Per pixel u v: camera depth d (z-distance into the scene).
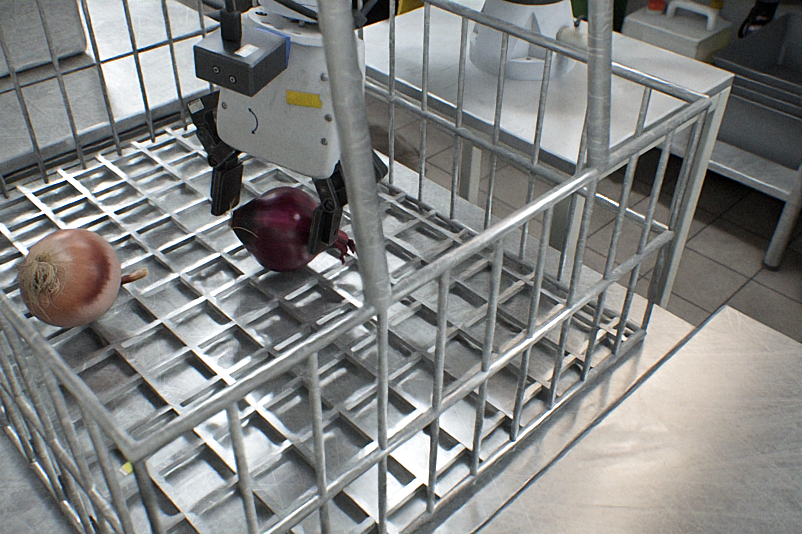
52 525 0.479
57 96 0.873
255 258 0.634
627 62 0.953
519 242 0.709
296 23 0.555
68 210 0.738
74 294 0.562
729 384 0.537
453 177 0.690
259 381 0.301
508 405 0.546
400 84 0.909
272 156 0.582
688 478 0.476
